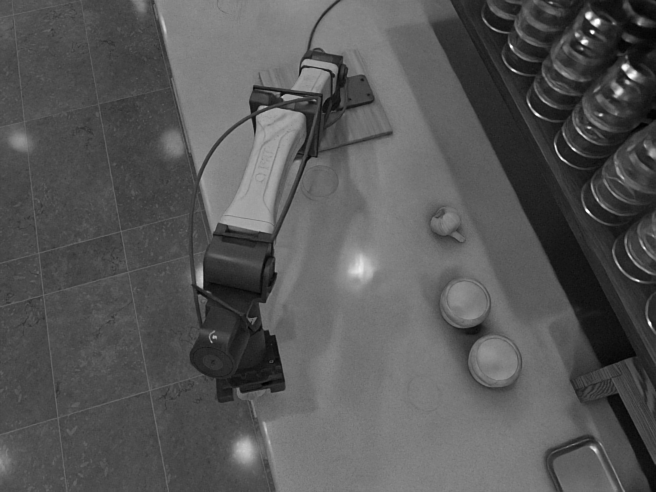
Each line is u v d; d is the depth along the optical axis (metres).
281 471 0.859
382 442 0.879
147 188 2.091
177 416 1.768
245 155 1.084
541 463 0.870
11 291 1.923
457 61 1.185
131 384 1.805
